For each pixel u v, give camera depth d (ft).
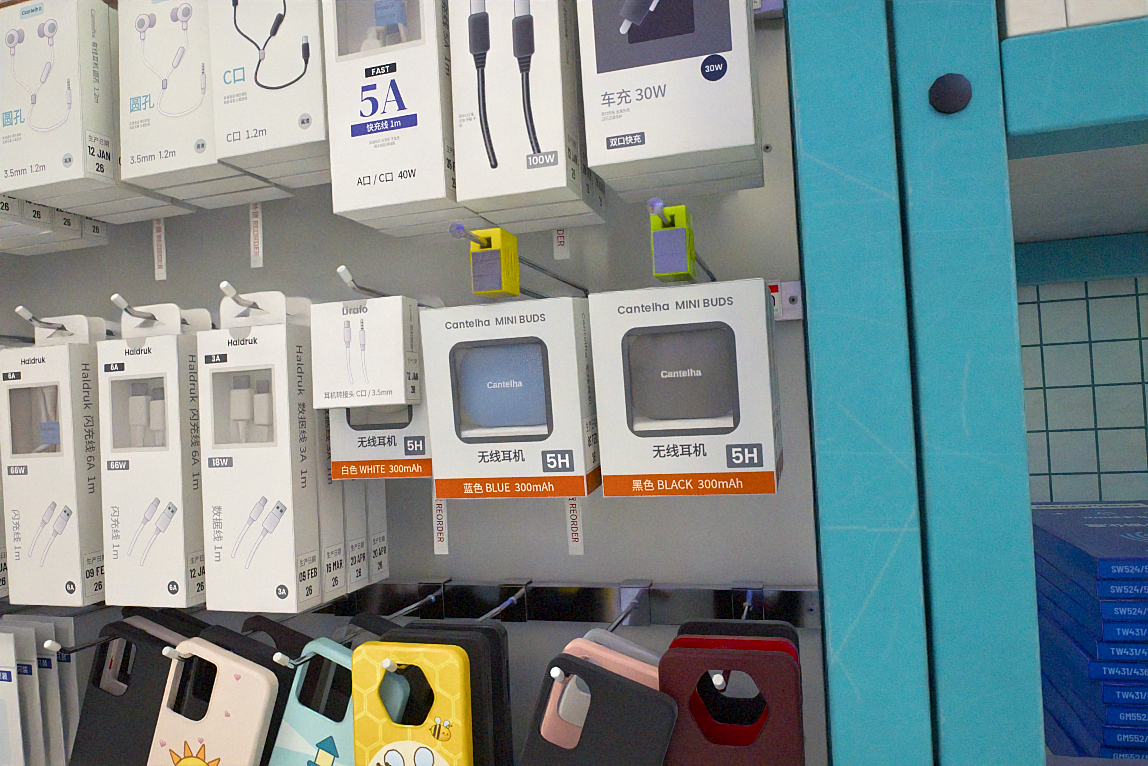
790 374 2.022
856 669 0.782
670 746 1.467
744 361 1.304
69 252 2.716
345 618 2.387
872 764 0.777
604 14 1.412
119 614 2.637
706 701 1.658
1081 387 2.018
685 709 1.462
